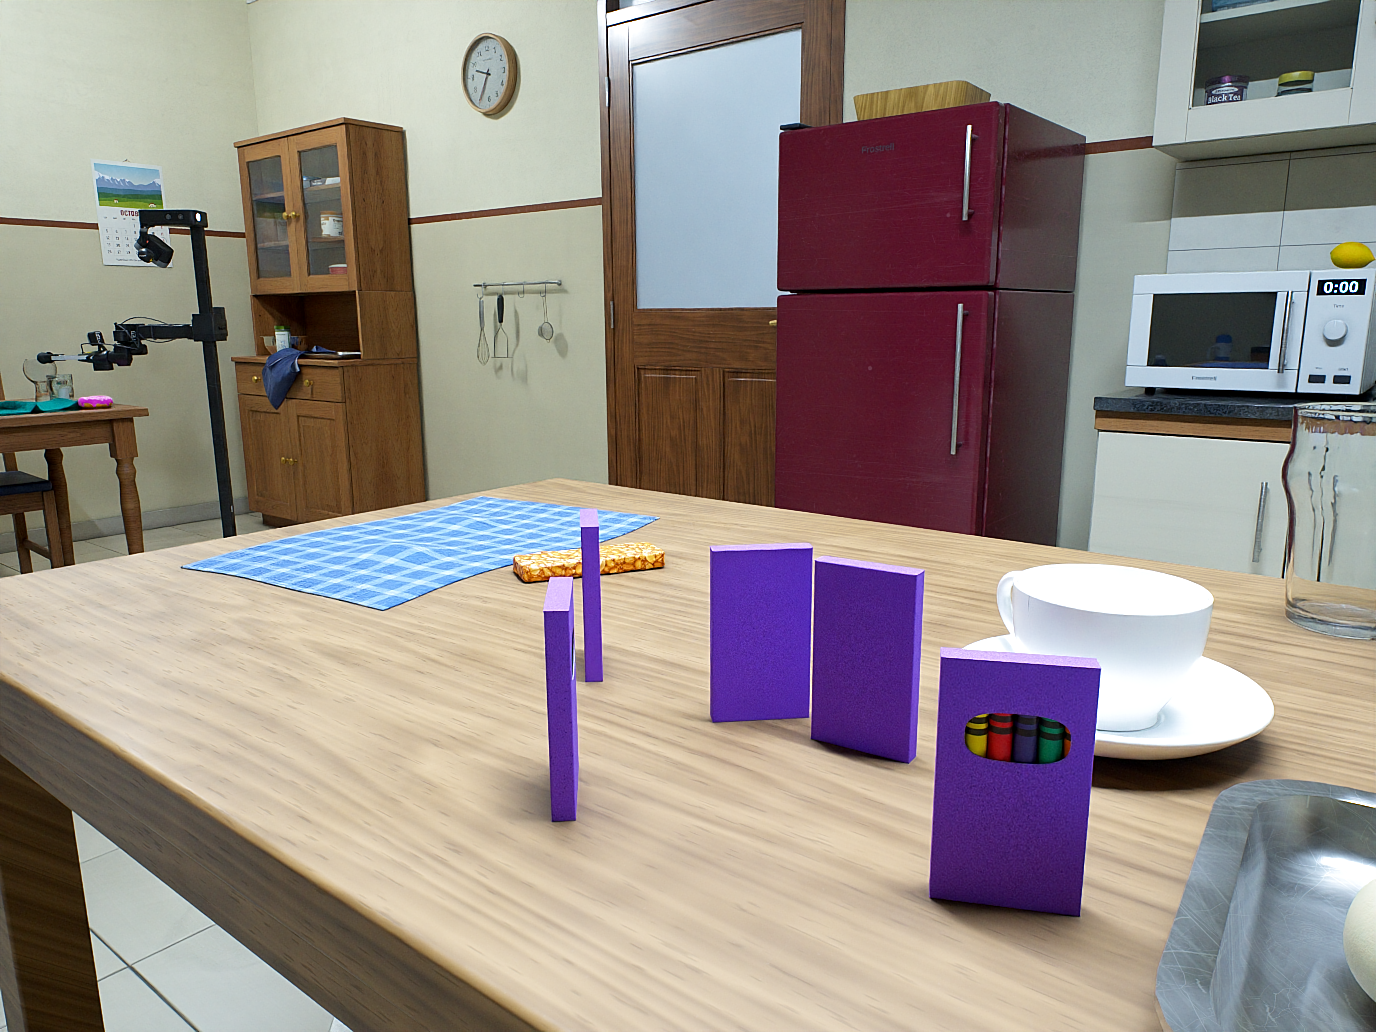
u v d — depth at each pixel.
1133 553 2.204
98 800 0.597
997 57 2.716
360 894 0.352
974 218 2.170
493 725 0.496
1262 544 2.039
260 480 4.877
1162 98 2.227
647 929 0.331
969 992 0.299
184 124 4.836
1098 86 2.568
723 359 3.477
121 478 3.337
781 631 0.492
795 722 0.498
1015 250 2.277
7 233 4.319
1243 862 0.328
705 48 3.317
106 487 4.765
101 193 4.585
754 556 0.482
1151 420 2.132
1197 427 2.077
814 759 0.456
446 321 4.413
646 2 3.426
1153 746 0.418
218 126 4.964
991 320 2.218
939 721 0.333
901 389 2.349
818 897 0.348
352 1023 0.434
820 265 2.431
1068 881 0.334
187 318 4.963
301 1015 1.490
